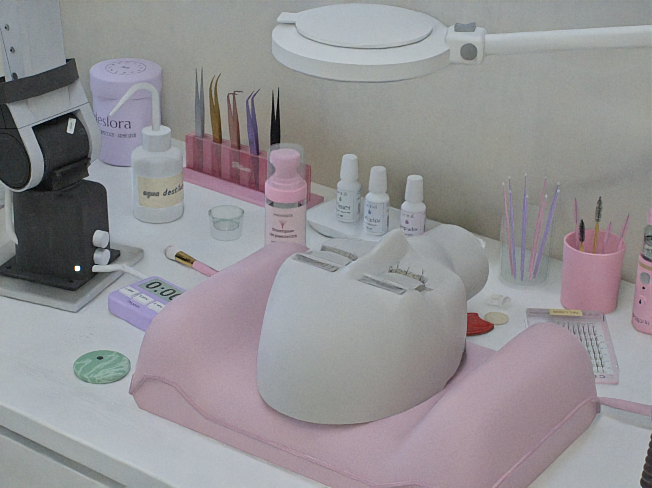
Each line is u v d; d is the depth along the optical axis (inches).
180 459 48.84
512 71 60.93
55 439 50.50
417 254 49.99
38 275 58.94
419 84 63.88
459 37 50.74
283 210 60.46
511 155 62.30
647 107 57.87
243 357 50.38
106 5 73.42
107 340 55.65
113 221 64.84
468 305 58.68
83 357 53.96
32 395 52.13
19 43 55.60
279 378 47.05
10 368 53.72
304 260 48.67
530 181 62.17
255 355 50.54
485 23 60.94
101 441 49.68
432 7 62.20
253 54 68.84
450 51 50.95
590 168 60.26
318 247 50.51
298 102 68.19
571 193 61.18
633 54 57.48
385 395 46.91
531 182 62.15
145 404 51.25
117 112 68.96
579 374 49.03
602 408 52.15
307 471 47.89
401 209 62.62
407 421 47.11
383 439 46.47
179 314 49.73
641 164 58.84
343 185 64.19
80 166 58.43
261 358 47.98
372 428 46.89
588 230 58.84
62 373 53.49
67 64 57.32
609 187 60.03
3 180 57.58
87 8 74.27
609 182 59.96
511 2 59.90
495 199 63.51
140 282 58.19
